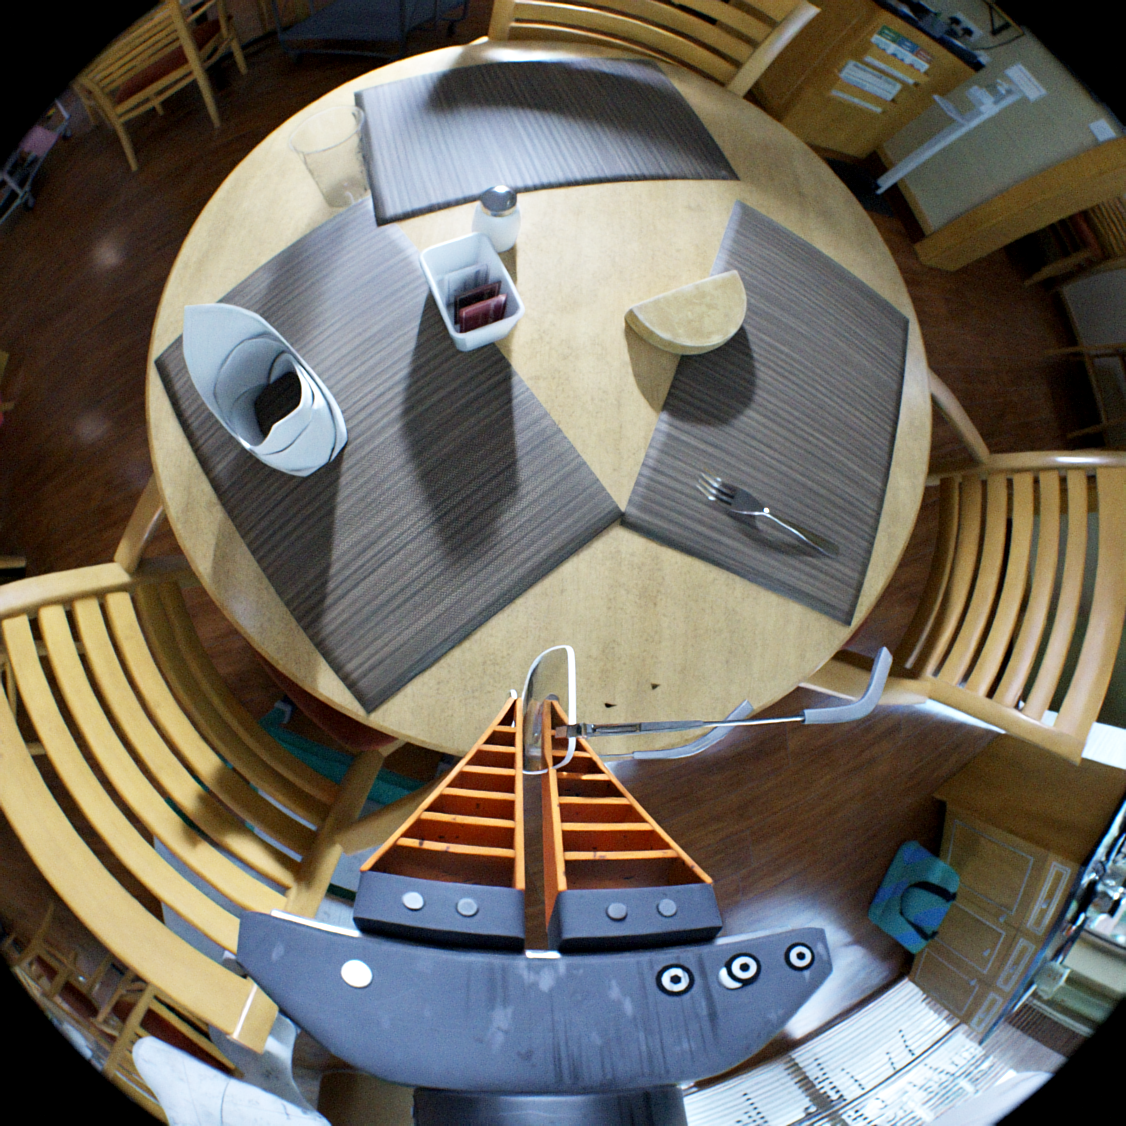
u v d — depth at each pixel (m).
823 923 1.402
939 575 0.735
